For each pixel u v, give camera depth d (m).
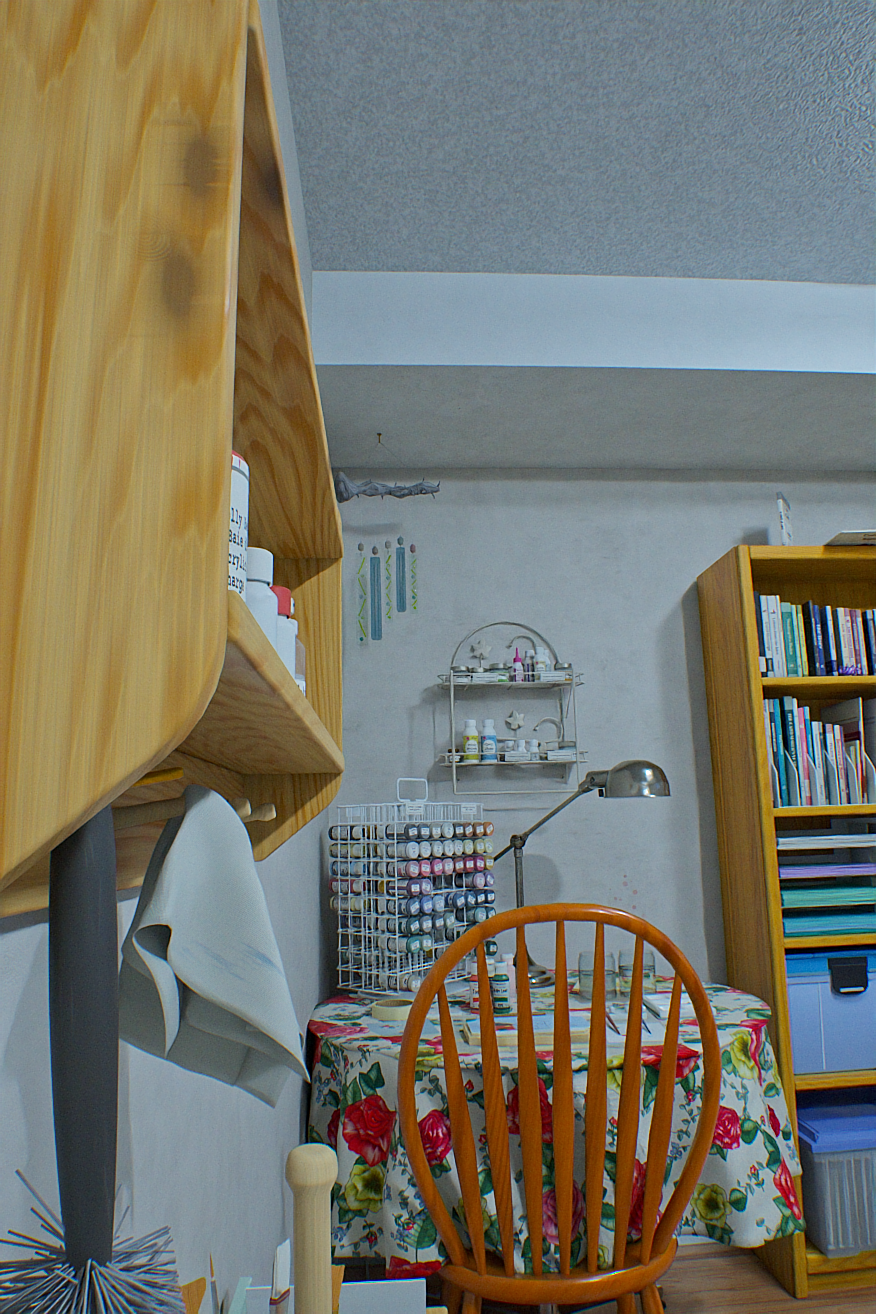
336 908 2.028
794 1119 2.024
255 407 0.628
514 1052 1.458
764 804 2.163
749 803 2.235
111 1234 0.282
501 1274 1.279
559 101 1.584
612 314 2.097
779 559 2.302
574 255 2.037
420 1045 1.525
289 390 0.605
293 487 0.778
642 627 2.580
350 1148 1.472
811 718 2.533
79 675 0.256
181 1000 0.448
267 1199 1.113
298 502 0.814
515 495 2.634
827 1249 1.952
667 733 2.524
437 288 2.082
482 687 2.477
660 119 1.629
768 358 2.101
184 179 0.290
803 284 2.148
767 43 1.458
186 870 0.440
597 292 2.106
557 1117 1.283
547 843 2.444
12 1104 0.372
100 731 0.254
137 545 0.265
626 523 2.639
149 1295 0.268
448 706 2.500
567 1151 1.281
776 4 1.382
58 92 0.294
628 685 2.544
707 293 2.125
